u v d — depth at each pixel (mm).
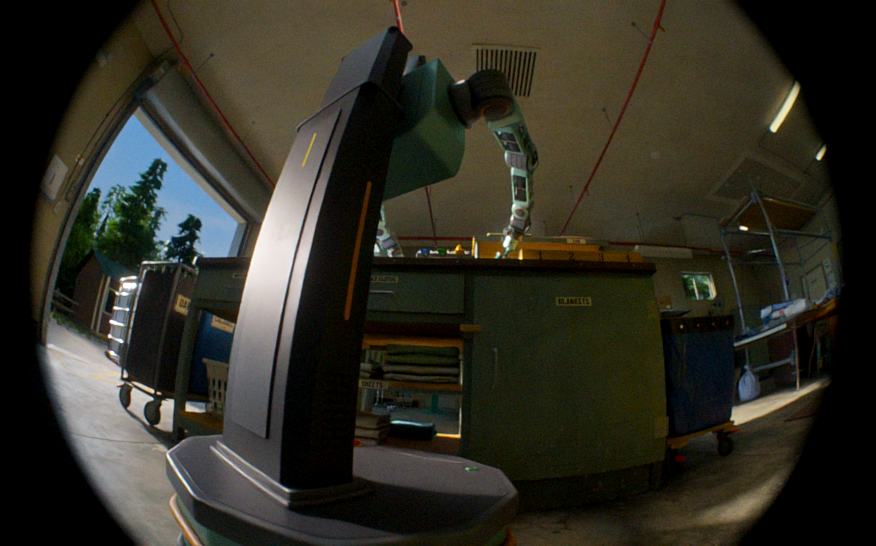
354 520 238
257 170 4125
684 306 5374
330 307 351
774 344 2409
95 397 808
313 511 241
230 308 1097
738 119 2296
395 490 352
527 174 1017
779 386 2056
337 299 363
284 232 420
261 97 2871
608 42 2080
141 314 1119
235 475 280
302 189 439
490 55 2459
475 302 1019
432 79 619
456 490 366
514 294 1020
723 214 4189
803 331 1936
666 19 1604
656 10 1562
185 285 1242
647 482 746
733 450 796
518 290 1024
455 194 4667
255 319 384
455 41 2351
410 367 997
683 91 2308
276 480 264
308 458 279
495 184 4374
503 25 2141
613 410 841
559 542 519
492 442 844
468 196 4695
